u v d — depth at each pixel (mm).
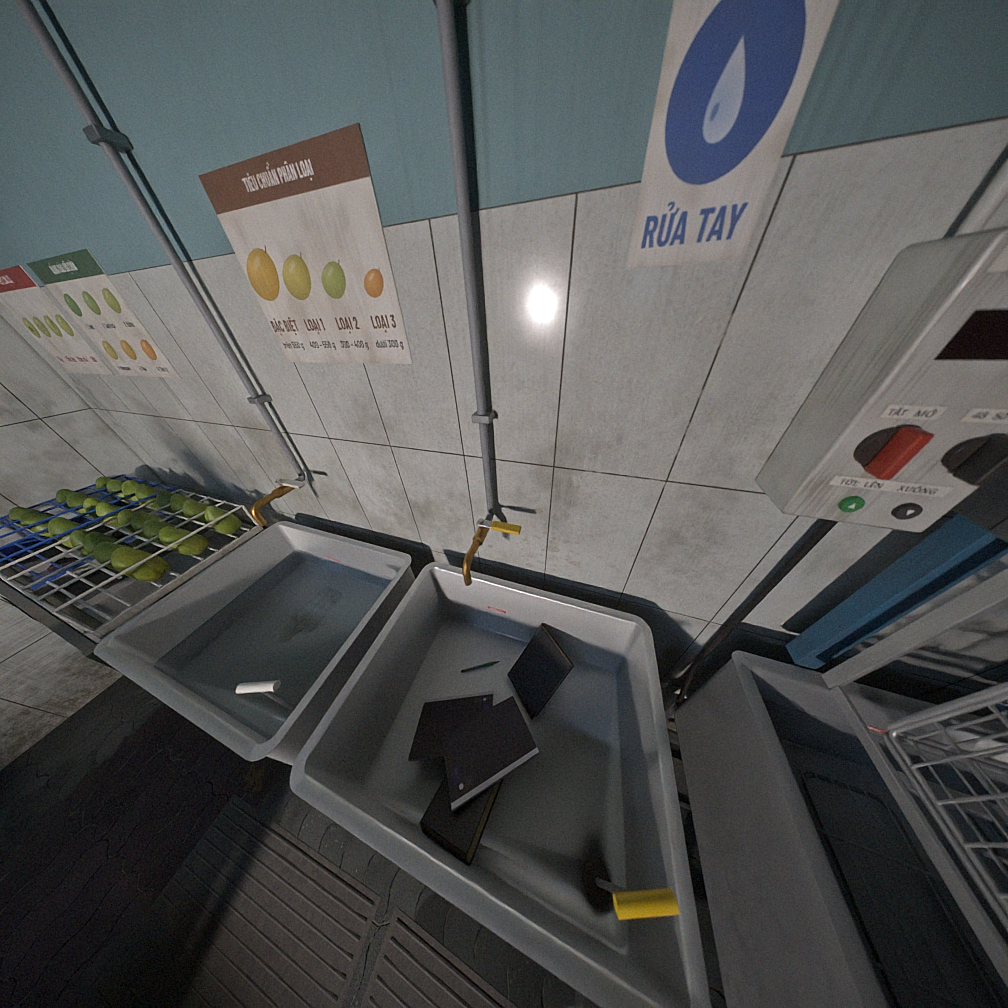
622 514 592
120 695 1327
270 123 401
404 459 722
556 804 599
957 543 343
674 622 739
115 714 1262
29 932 812
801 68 245
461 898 353
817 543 488
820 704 540
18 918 832
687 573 626
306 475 932
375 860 892
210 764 1104
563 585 808
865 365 300
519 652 868
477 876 423
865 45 232
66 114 493
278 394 739
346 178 405
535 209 358
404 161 375
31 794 1055
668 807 409
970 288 230
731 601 631
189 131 442
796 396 380
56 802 1034
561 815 586
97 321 817
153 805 1016
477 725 669
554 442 546
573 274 384
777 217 298
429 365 539
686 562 609
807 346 348
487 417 517
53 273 756
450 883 363
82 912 836
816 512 372
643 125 293
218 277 585
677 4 247
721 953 489
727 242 318
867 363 299
